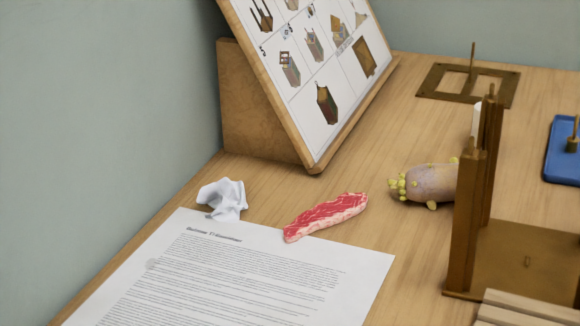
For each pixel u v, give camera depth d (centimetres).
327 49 115.2
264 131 105.4
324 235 90.2
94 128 80.6
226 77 103.5
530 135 111.8
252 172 104.1
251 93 103.1
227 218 93.6
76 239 80.8
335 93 113.4
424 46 144.7
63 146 76.0
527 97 123.8
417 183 93.3
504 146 108.9
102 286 82.5
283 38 104.6
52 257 77.3
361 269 84.0
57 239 77.6
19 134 69.4
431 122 116.5
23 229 72.2
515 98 123.6
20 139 69.6
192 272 84.3
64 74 74.2
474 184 72.3
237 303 79.4
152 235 90.9
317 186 100.3
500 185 99.3
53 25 71.4
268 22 102.3
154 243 89.4
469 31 139.8
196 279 83.1
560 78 130.4
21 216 71.6
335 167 104.7
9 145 68.4
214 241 89.5
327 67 113.5
